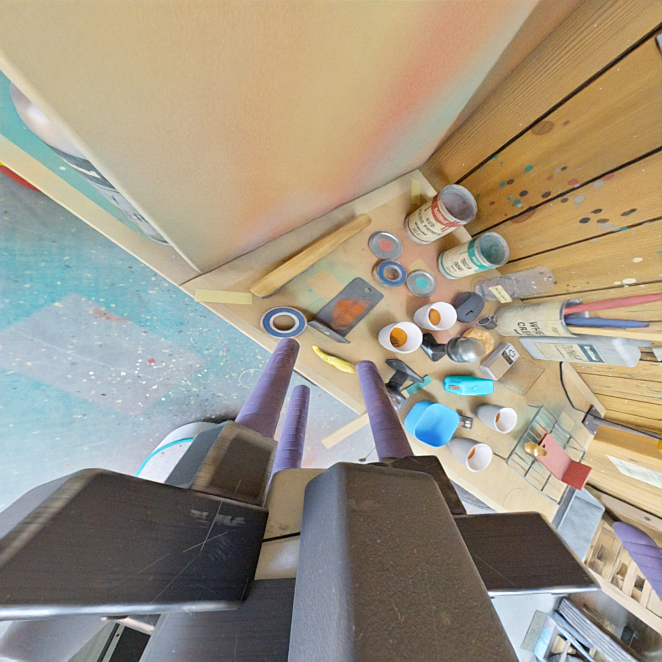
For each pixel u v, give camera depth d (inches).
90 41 2.80
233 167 6.14
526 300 22.73
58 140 5.22
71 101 3.18
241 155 5.92
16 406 31.21
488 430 19.55
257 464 2.52
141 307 37.08
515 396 21.24
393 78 6.68
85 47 2.82
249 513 2.00
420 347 16.95
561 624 80.11
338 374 14.23
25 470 31.29
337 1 4.00
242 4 3.31
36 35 2.54
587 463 47.99
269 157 6.62
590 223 14.74
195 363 39.74
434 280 17.63
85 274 34.56
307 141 6.97
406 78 7.03
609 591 43.69
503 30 7.76
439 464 3.31
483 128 14.00
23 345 31.70
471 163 15.88
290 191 9.18
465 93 10.53
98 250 35.27
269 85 4.66
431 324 14.61
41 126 5.00
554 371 24.06
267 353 44.59
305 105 5.67
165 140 4.43
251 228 10.14
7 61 2.60
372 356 15.27
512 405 21.00
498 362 19.35
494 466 19.66
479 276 19.93
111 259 35.84
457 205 15.55
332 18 4.20
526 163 14.14
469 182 16.92
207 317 40.76
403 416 16.07
